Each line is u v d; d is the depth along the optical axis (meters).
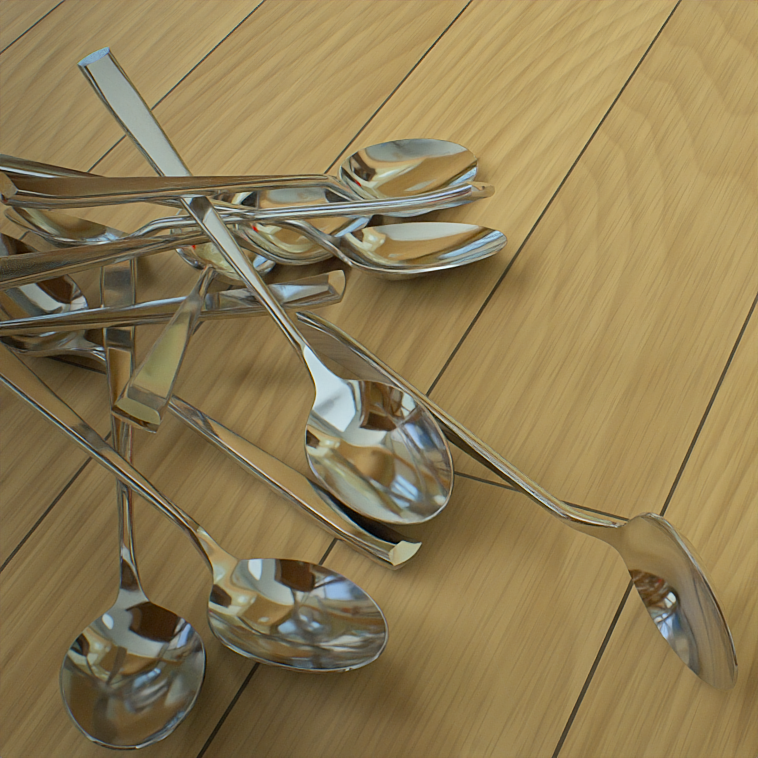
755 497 0.419
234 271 0.479
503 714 0.363
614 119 0.553
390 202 0.418
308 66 0.574
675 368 0.457
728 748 0.358
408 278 0.472
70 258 0.402
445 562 0.398
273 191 0.496
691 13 0.611
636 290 0.483
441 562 0.398
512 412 0.440
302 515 0.408
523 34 0.595
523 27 0.599
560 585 0.394
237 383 0.445
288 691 0.365
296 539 0.402
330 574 0.384
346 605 0.377
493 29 0.598
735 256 0.497
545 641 0.380
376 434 0.424
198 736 0.354
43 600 0.382
